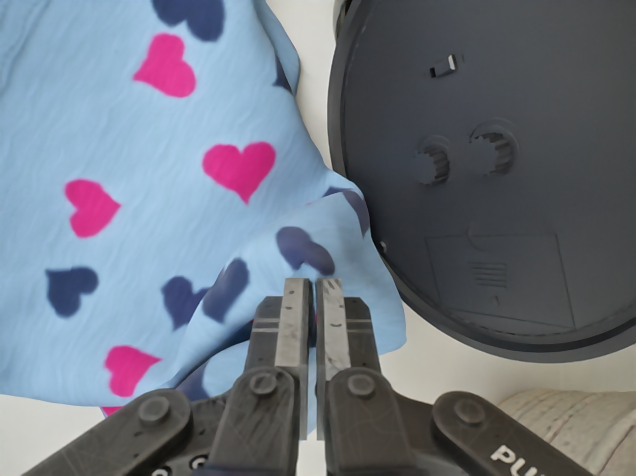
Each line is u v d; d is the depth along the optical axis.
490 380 0.313
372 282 0.161
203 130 0.162
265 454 0.068
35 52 0.144
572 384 0.381
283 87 0.167
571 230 0.130
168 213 0.161
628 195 0.114
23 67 0.143
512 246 0.148
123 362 0.150
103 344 0.153
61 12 0.145
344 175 0.214
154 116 0.161
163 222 0.161
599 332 0.132
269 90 0.163
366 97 0.185
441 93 0.152
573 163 0.123
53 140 0.150
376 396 0.078
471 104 0.144
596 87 0.112
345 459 0.067
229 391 0.086
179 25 0.155
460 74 0.144
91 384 0.147
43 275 0.153
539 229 0.138
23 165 0.146
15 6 0.139
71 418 0.166
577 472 0.065
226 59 0.155
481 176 0.150
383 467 0.066
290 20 0.194
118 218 0.160
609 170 0.116
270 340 0.100
